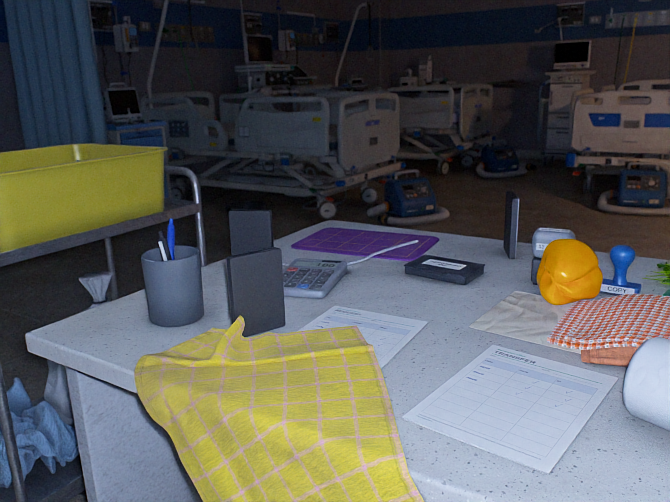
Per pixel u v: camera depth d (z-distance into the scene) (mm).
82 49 4043
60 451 1463
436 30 7945
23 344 2617
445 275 995
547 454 539
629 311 775
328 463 570
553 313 852
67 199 1333
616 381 663
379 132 4741
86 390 889
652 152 4799
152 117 5259
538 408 613
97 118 4185
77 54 4169
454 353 743
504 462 533
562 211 4728
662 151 4759
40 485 1420
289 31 6874
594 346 724
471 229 4280
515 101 7610
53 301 3128
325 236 1297
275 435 603
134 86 5565
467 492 498
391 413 613
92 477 923
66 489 1391
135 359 756
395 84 8459
